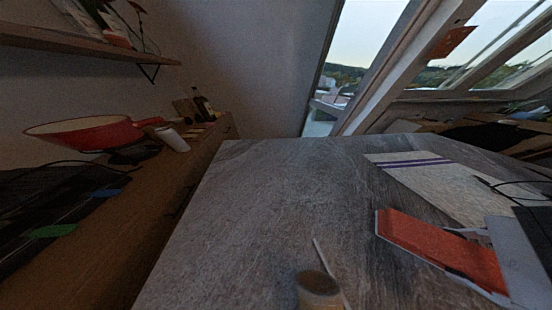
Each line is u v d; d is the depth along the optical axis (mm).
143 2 655
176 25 735
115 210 287
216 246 195
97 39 381
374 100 1361
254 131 1556
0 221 222
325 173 350
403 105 1555
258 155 429
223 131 913
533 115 1121
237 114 1315
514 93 1505
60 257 211
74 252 217
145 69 720
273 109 1296
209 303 145
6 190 221
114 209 289
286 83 1076
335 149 472
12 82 331
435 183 316
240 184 310
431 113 1713
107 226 256
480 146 1212
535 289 113
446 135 1304
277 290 155
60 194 286
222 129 894
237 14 716
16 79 337
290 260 180
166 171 409
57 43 299
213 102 1176
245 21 742
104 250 220
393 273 169
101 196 267
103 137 334
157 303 145
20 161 334
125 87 607
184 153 509
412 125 1381
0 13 321
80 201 272
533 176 348
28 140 348
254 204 261
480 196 281
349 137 573
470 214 243
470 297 151
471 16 800
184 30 755
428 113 1709
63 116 412
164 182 366
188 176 469
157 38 775
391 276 167
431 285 160
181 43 804
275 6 702
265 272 169
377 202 268
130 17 654
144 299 147
